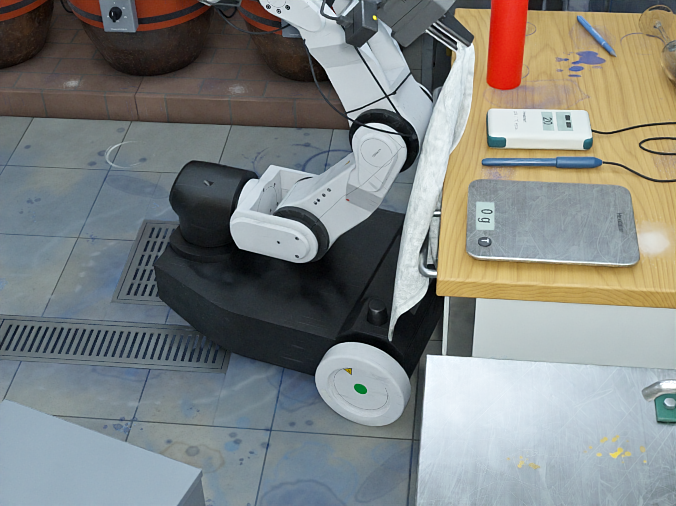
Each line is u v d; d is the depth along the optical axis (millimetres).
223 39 3463
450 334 1477
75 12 3189
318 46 2056
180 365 2504
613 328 1439
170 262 2518
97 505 1615
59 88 3264
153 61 3239
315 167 3079
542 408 1247
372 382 2271
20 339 2634
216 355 2581
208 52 3403
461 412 1246
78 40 3483
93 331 2597
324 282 2451
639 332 1438
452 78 1481
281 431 2348
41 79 3306
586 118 1628
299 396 2422
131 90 3245
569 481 1168
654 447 1200
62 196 3006
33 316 2644
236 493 2224
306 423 2362
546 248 1418
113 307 2658
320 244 2387
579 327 1444
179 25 3166
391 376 2226
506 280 1400
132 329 2599
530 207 1484
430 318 2415
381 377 2231
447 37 1463
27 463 1679
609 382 1275
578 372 1288
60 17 3603
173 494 1627
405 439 2322
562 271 1410
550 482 1168
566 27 1894
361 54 2049
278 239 2379
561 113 1638
